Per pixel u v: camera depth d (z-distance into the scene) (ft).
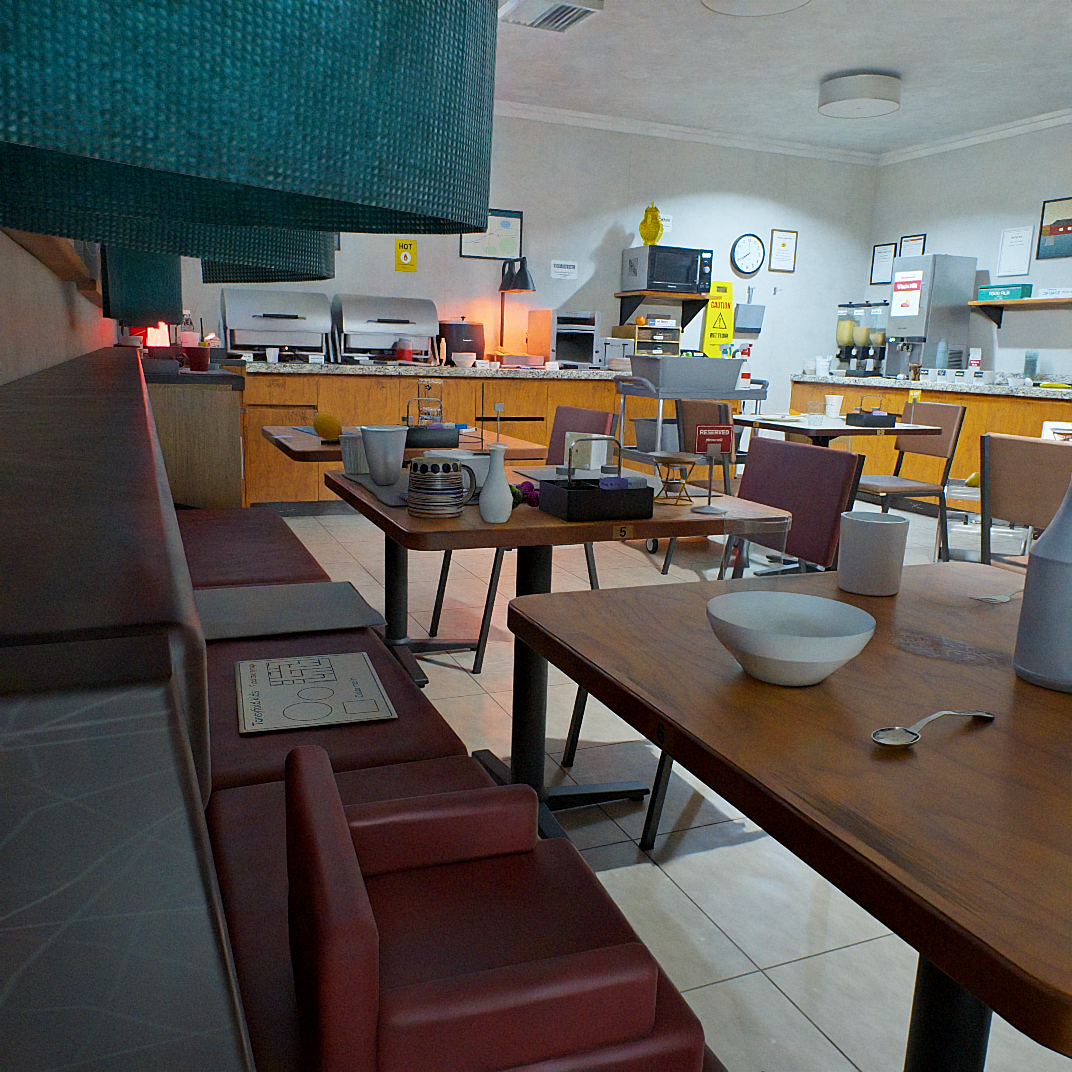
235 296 17.628
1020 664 2.828
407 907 2.710
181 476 10.712
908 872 1.746
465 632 11.231
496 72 18.073
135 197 0.781
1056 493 8.339
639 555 15.819
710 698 2.598
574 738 7.660
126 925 0.359
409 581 13.565
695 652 2.995
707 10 14.451
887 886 1.733
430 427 8.720
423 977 2.412
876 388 22.084
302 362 17.867
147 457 0.981
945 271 20.951
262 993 2.768
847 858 1.830
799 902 5.891
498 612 12.128
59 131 0.441
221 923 0.379
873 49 16.005
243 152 0.514
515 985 2.088
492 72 0.688
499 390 19.188
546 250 21.307
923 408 15.215
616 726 8.564
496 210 20.615
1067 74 17.018
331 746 4.476
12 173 0.746
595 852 6.399
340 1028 1.941
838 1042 4.695
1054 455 8.273
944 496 14.615
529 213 20.976
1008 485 8.819
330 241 1.111
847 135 22.206
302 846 2.272
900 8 14.105
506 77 18.384
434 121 0.622
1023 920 1.607
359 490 6.064
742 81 18.124
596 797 6.958
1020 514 8.761
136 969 0.364
